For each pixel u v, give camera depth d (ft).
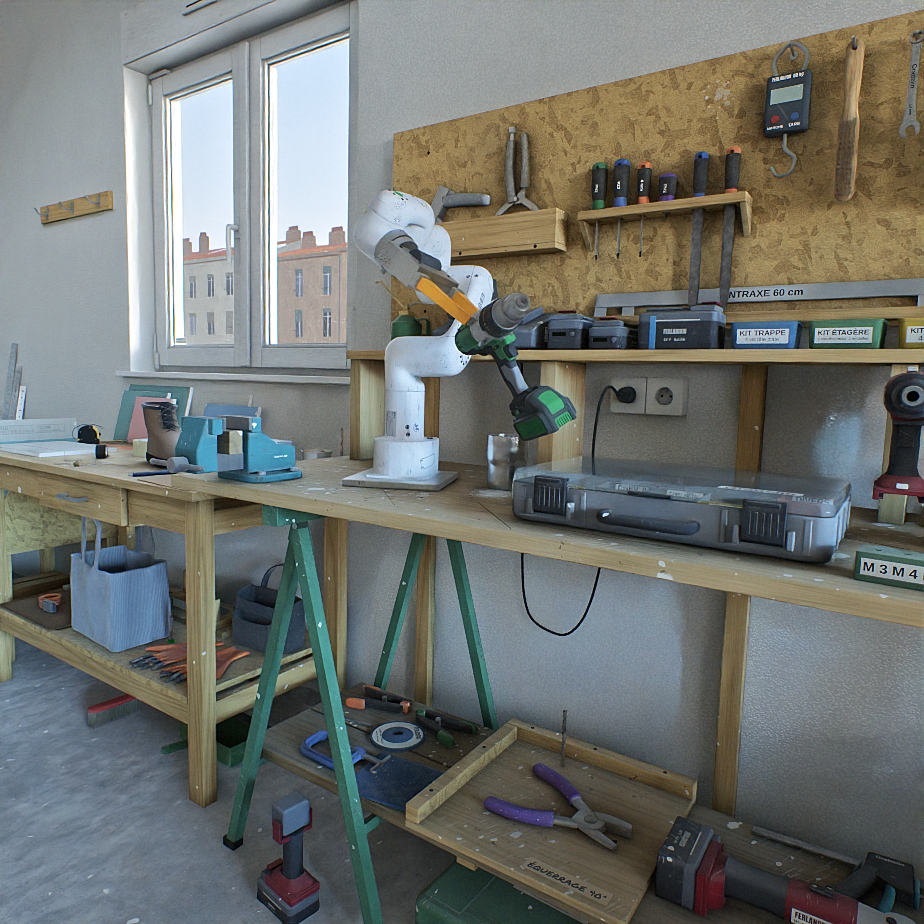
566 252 5.122
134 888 4.681
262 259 7.698
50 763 6.136
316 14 7.037
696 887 3.484
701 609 4.894
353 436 5.791
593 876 3.690
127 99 8.524
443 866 4.976
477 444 5.882
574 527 3.326
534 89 5.346
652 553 2.854
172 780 5.931
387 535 6.540
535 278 5.284
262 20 7.257
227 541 7.950
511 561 5.770
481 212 5.516
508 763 4.758
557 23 5.200
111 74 8.621
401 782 4.555
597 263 4.990
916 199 3.886
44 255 9.911
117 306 8.917
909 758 4.231
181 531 5.503
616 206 4.738
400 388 4.458
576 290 5.098
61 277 9.680
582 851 3.884
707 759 4.945
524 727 5.064
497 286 5.481
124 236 8.711
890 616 2.337
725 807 4.791
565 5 5.154
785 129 4.116
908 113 3.748
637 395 4.916
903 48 3.871
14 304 10.547
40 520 8.350
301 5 6.942
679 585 4.972
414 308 5.969
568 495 3.258
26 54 9.797
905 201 3.915
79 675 7.917
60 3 9.185
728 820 4.277
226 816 5.469
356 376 5.723
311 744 4.974
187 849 5.078
